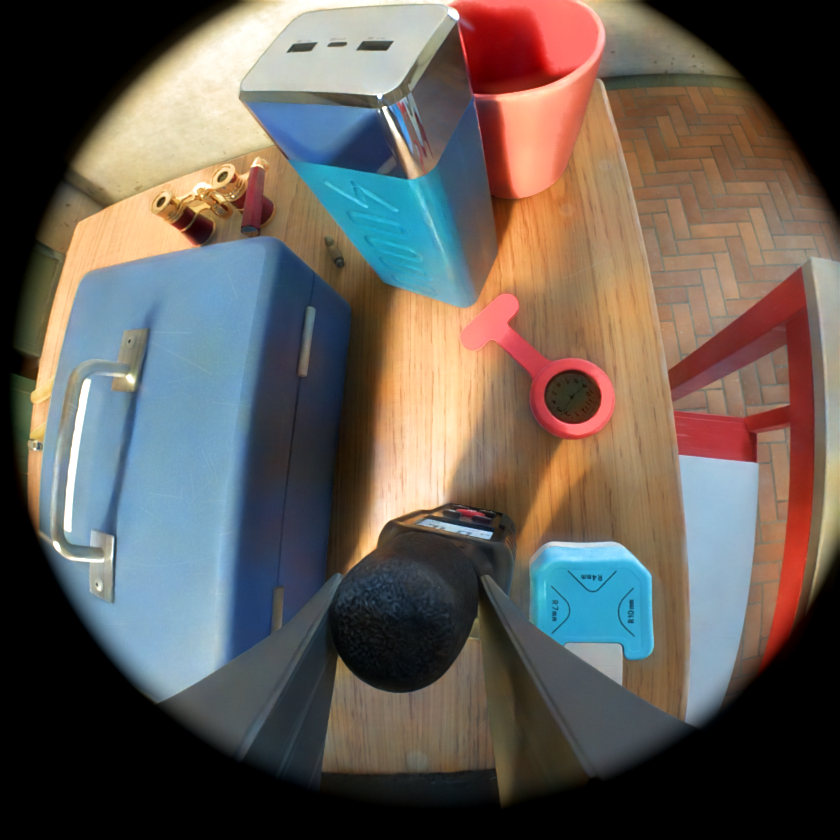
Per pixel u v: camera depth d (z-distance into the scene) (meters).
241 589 0.156
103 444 0.184
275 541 0.181
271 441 0.180
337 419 0.245
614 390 0.218
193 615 0.151
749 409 0.987
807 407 0.241
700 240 1.121
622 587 0.166
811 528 0.214
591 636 0.164
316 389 0.220
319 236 0.293
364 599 0.081
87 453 0.186
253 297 0.180
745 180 1.126
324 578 0.226
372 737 0.203
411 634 0.077
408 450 0.238
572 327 0.232
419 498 0.230
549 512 0.211
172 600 0.155
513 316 0.237
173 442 0.172
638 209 1.190
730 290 1.067
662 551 0.193
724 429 0.803
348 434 0.250
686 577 0.188
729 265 1.083
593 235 0.242
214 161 1.717
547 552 0.188
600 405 0.208
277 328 0.185
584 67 0.161
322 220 0.296
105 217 0.381
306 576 0.207
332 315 0.238
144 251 0.344
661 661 0.180
